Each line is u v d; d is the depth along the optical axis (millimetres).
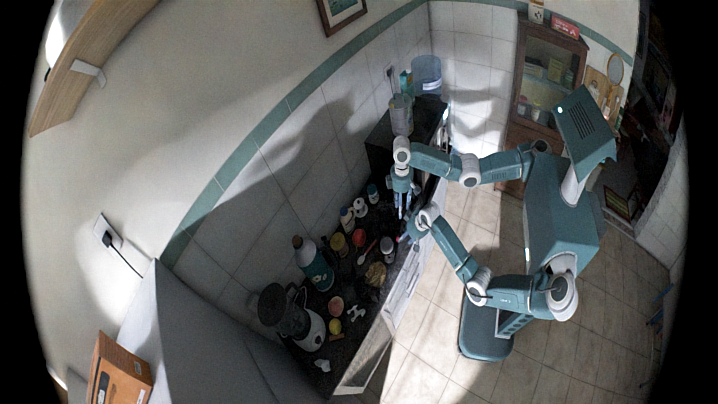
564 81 921
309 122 942
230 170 686
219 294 735
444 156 745
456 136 2333
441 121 1147
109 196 308
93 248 252
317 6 780
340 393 924
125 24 205
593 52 658
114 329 308
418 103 1271
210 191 635
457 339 1295
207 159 603
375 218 1246
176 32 391
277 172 867
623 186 1051
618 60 439
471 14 1391
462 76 1837
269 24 648
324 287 1048
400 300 1322
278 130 819
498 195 1926
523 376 973
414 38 1547
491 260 1608
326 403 845
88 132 205
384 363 1460
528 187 577
